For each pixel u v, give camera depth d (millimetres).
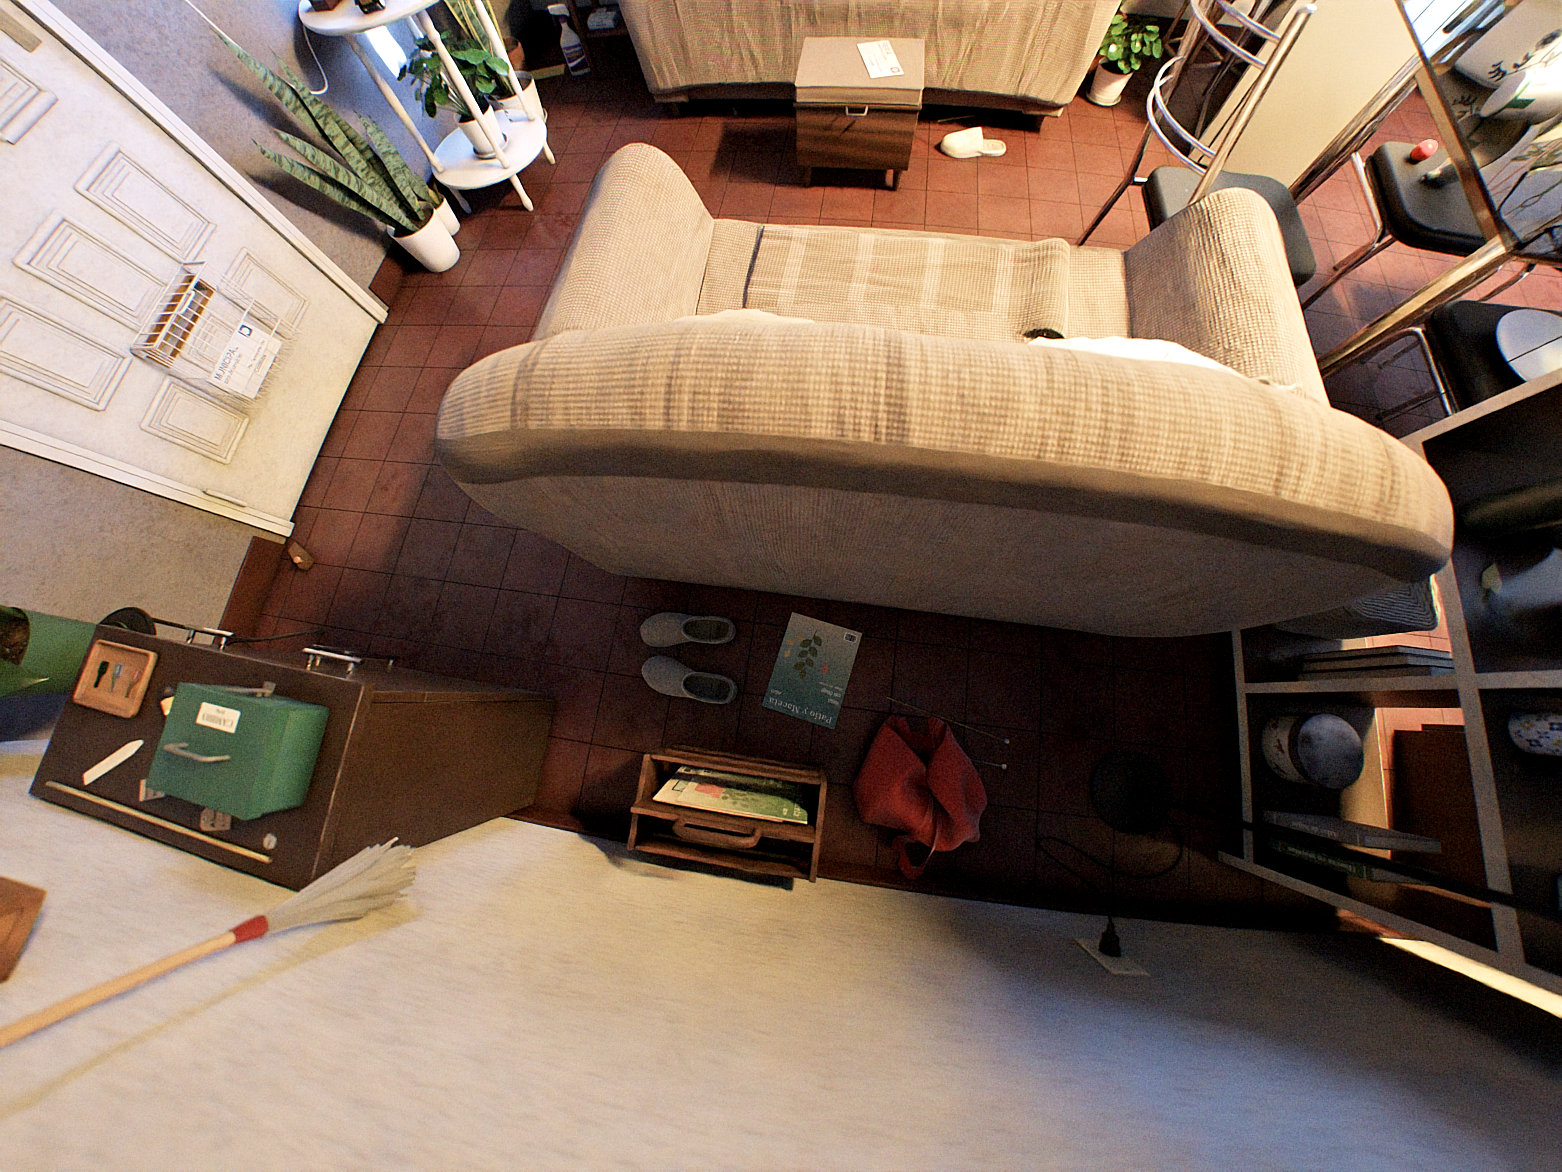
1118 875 1047
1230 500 459
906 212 1606
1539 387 571
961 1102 432
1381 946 848
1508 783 578
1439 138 1627
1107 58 1599
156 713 658
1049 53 1404
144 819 615
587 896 765
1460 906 725
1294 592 614
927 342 490
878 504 550
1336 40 1169
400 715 735
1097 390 455
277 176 1190
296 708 594
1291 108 1342
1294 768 934
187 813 615
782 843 1054
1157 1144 389
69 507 896
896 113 1369
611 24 1764
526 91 1720
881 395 471
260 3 1050
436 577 1339
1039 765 1122
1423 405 1313
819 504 568
